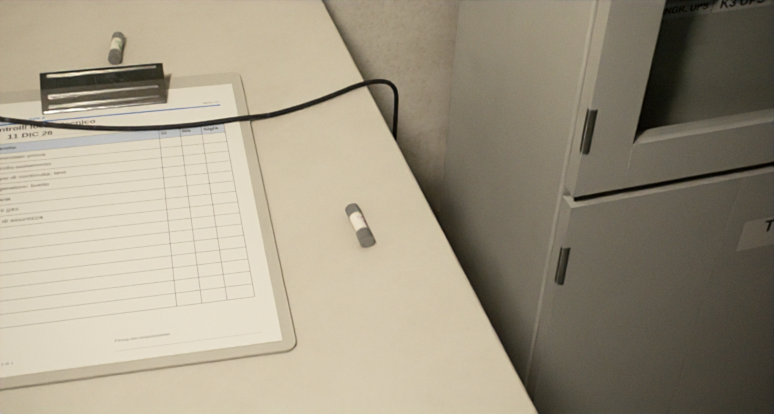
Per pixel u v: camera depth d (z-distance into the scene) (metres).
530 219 1.086
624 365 1.174
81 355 0.689
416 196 0.826
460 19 1.184
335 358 0.699
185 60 0.958
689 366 1.212
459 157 1.263
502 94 1.103
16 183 0.816
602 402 1.206
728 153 1.010
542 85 1.005
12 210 0.792
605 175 0.980
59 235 0.773
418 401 0.674
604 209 1.008
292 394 0.675
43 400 0.665
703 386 1.246
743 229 1.087
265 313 0.722
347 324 0.722
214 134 0.870
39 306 0.720
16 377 0.675
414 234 0.793
